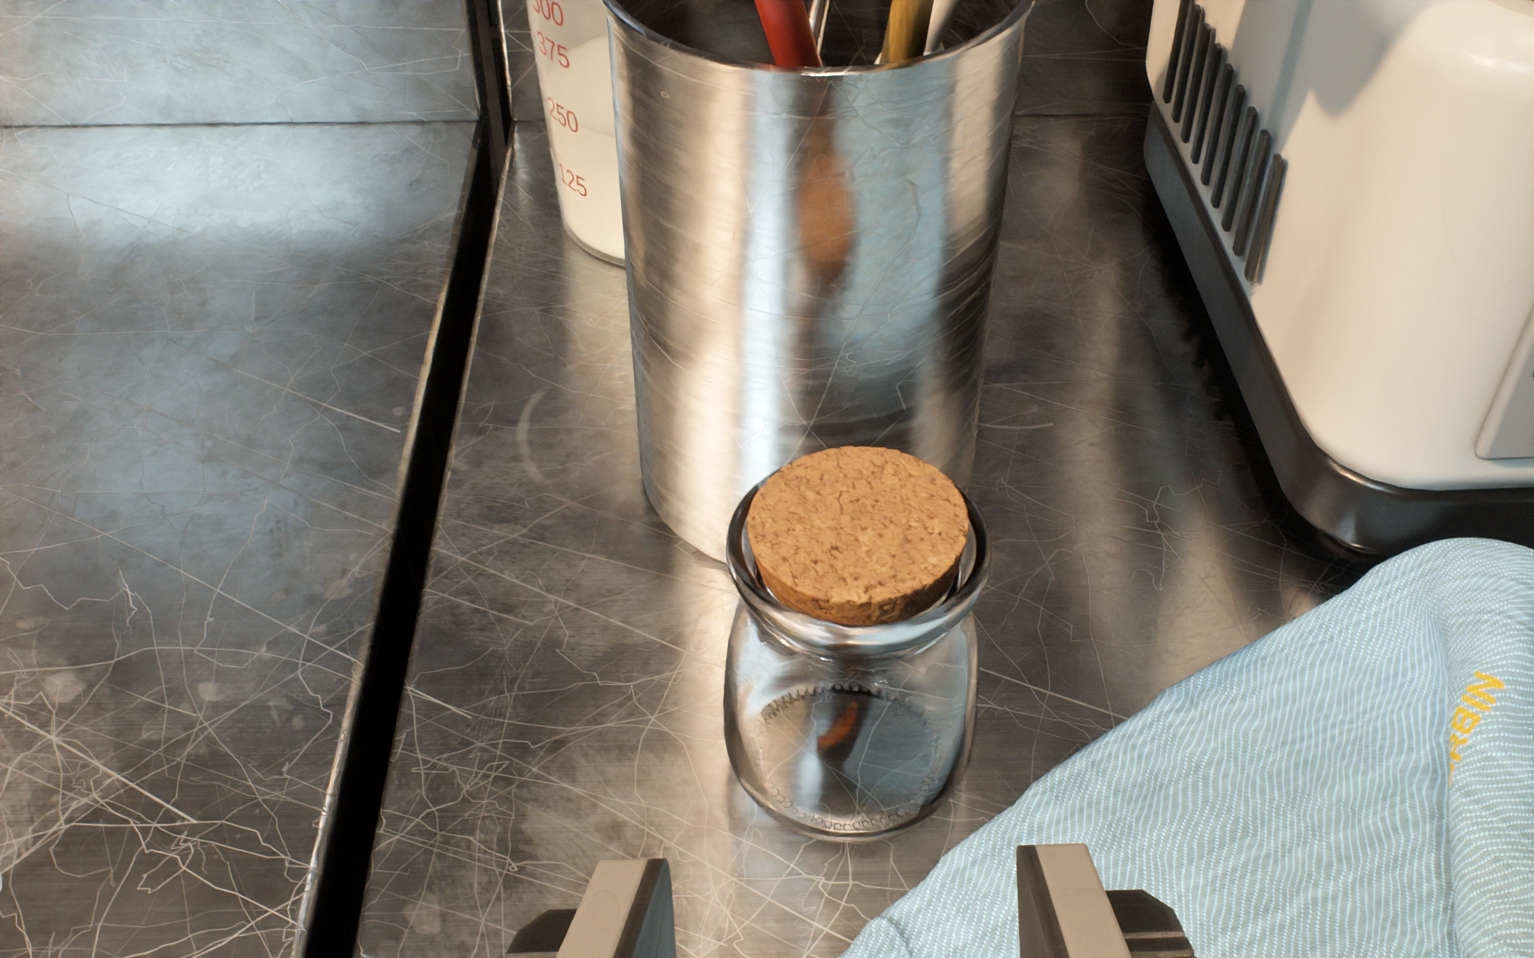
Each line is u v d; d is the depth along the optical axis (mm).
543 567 446
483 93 627
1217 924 358
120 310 535
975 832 379
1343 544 452
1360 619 423
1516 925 334
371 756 424
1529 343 371
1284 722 402
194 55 605
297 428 490
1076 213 580
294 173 599
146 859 375
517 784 391
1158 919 147
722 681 416
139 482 472
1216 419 495
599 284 546
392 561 453
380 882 371
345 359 515
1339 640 421
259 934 360
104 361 514
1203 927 358
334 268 553
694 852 377
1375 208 372
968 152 364
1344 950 352
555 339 524
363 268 553
